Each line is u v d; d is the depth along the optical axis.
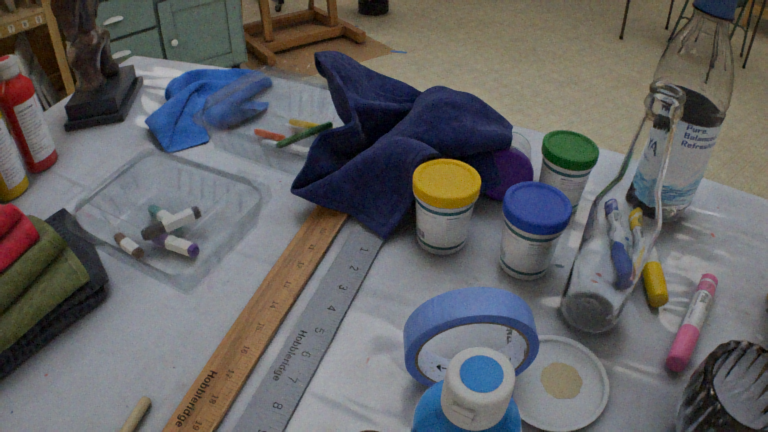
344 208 0.518
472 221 0.526
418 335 0.327
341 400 0.370
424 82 2.392
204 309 0.433
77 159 0.617
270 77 0.785
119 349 0.394
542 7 3.448
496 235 0.510
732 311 0.425
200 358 0.394
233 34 2.230
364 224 0.522
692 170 0.466
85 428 0.334
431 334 0.326
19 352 0.368
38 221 0.465
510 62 2.612
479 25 3.052
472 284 0.460
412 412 0.363
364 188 0.512
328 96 0.733
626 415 0.353
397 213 0.500
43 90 1.890
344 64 0.575
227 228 0.514
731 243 0.500
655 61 2.792
